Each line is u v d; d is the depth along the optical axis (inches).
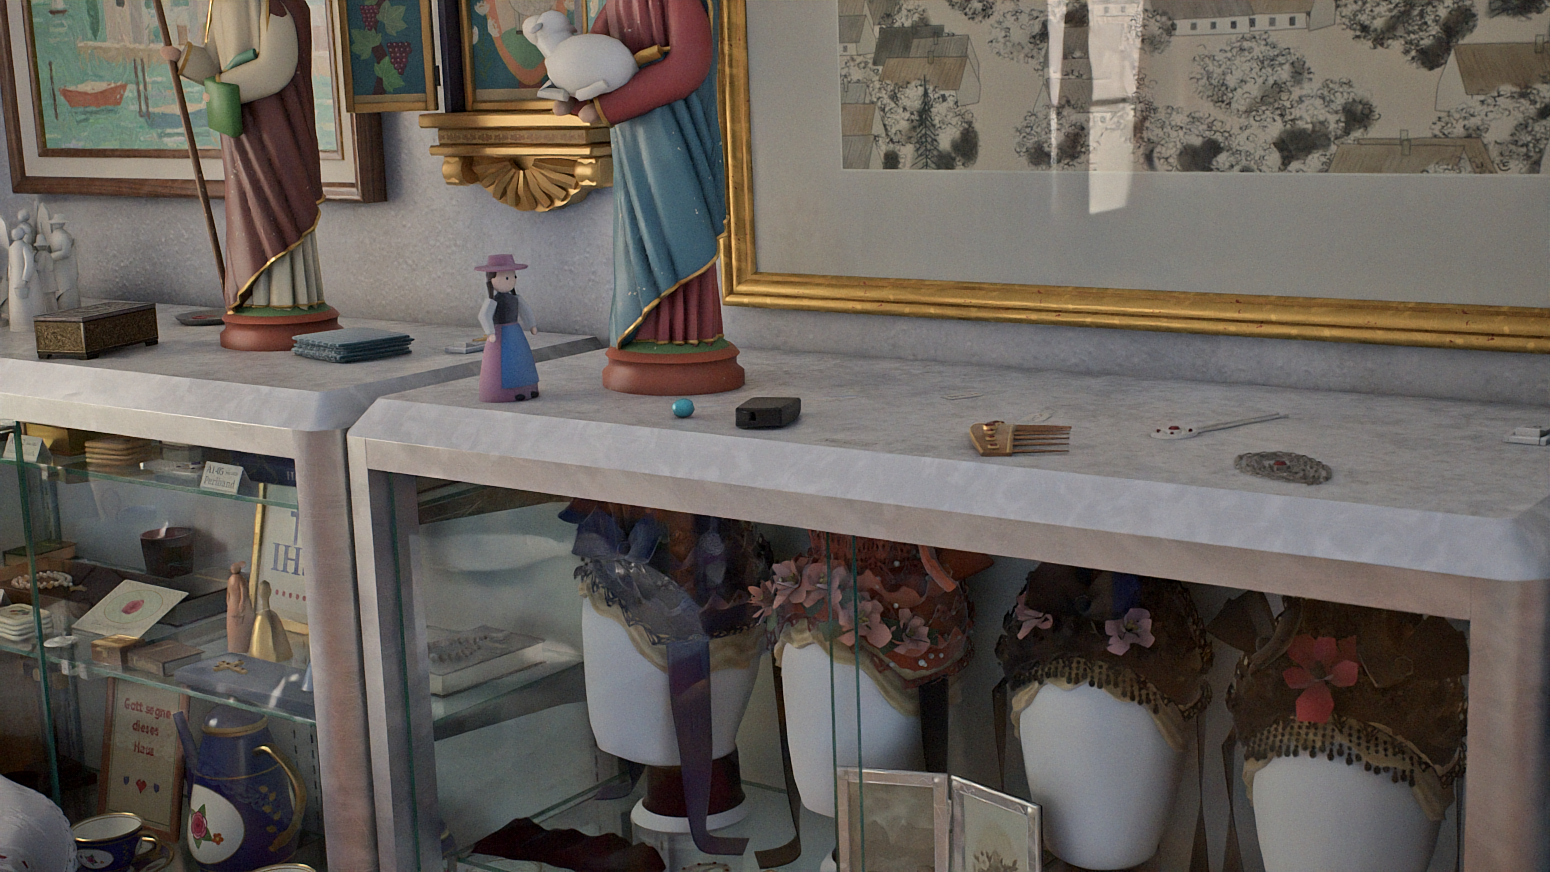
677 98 67.01
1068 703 62.86
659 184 67.96
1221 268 66.94
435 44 87.20
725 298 78.63
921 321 74.93
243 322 82.93
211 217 84.91
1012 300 71.30
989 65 70.74
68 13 100.79
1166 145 67.33
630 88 66.91
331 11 89.38
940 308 72.94
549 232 85.20
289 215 81.96
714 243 68.37
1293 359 66.59
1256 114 65.30
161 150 98.05
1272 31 64.50
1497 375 62.76
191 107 96.51
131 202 101.58
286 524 91.64
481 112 83.91
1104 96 68.35
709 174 68.05
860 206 74.99
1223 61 65.64
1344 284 64.56
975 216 72.15
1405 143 62.63
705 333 69.26
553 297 85.71
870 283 75.04
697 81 66.76
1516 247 61.21
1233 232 66.47
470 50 84.85
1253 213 65.95
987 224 71.92
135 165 99.38
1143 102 67.55
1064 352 71.60
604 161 80.94
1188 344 68.72
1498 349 61.43
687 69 66.41
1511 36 60.23
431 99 84.92
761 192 77.58
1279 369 66.94
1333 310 64.58
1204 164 66.65
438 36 87.02
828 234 76.07
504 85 84.27
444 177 85.74
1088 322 69.44
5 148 107.06
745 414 62.07
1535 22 59.76
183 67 83.30
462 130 84.18
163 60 97.12
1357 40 62.95
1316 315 64.80
